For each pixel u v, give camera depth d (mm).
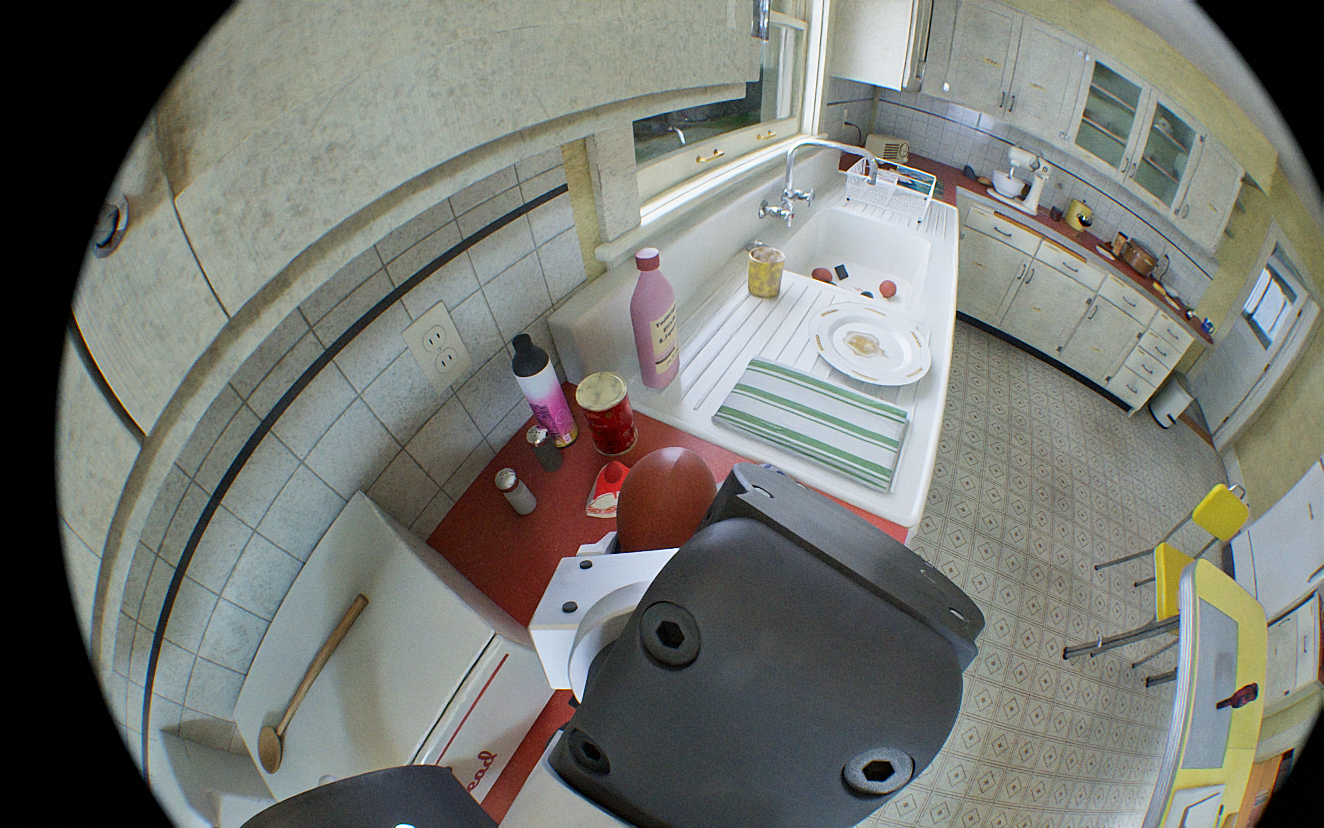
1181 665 462
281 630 241
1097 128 1063
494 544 531
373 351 351
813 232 1240
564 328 598
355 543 314
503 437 624
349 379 333
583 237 600
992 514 1542
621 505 225
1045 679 1095
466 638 275
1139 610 1171
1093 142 1222
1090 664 1085
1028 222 1555
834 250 1353
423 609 285
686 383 720
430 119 95
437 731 224
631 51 154
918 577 63
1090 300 1622
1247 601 431
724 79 237
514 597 488
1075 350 1907
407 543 338
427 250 361
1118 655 1073
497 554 523
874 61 993
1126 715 889
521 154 161
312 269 95
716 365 747
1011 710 1050
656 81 185
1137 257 1359
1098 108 1015
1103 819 608
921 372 714
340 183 78
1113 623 1168
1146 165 1038
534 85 124
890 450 624
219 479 191
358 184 86
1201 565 567
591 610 126
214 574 184
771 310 846
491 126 121
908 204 1278
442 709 238
